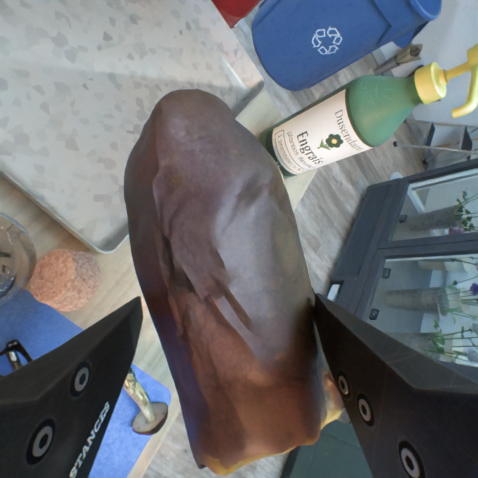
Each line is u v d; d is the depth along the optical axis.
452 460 0.059
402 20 1.358
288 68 1.732
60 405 0.072
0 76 0.278
